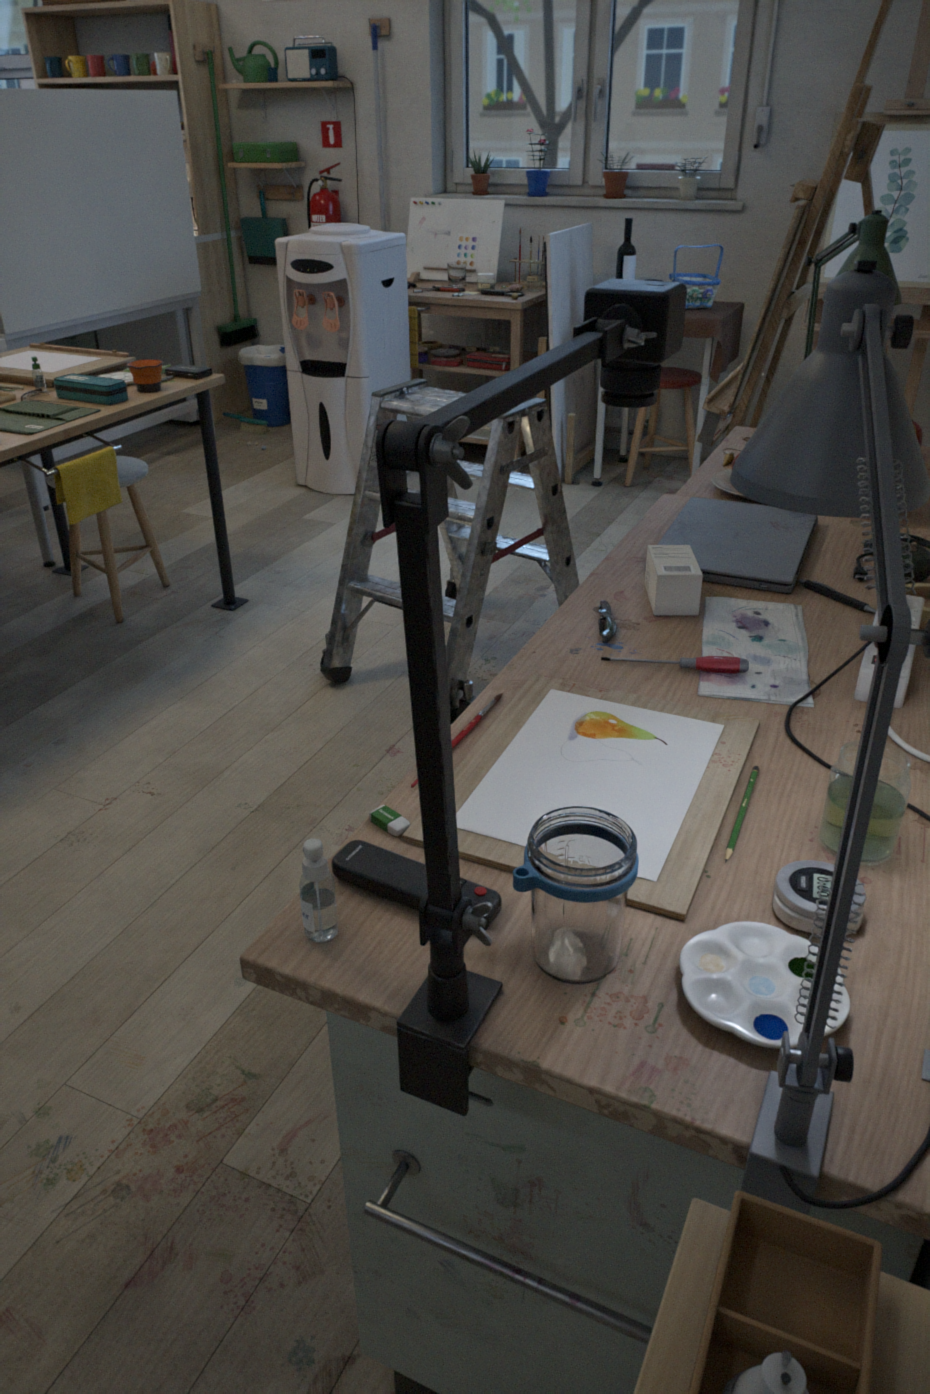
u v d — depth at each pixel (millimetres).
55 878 2190
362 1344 1259
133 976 1939
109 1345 1359
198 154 4850
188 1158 1601
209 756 2599
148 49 5002
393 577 3581
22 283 3862
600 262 4543
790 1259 572
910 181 3615
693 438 4337
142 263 4383
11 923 2070
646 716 1189
